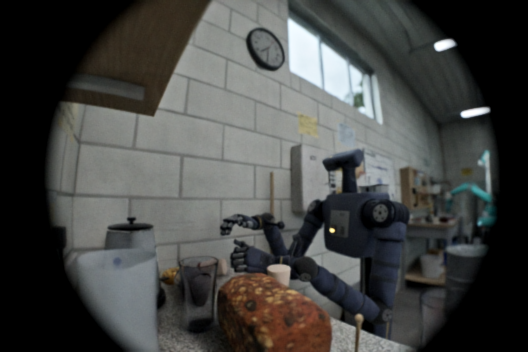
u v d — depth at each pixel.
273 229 0.862
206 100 0.989
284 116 1.329
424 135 3.944
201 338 0.369
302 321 0.269
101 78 0.241
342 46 2.118
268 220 0.833
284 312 0.279
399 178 2.612
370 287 0.639
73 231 0.609
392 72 3.001
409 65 2.965
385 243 0.633
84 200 0.645
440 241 4.276
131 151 0.764
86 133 0.663
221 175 1.006
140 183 0.776
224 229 0.676
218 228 0.969
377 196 0.784
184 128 0.909
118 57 0.210
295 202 1.266
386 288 0.586
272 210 1.118
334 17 1.972
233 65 1.108
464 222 3.651
